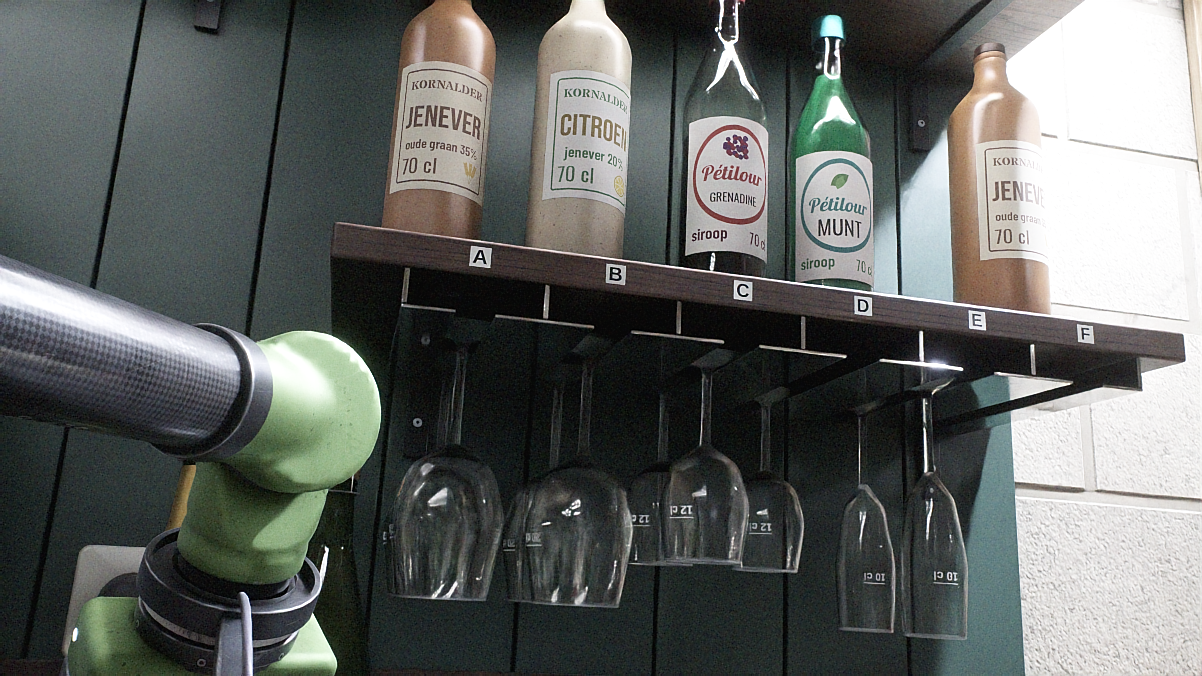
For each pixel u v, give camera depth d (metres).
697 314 0.732
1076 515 1.040
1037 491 1.037
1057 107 1.159
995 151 0.866
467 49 0.794
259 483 0.375
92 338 0.272
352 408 0.393
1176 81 1.209
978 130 0.878
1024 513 1.025
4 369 0.249
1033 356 0.760
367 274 0.679
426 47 0.790
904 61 1.077
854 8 0.987
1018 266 0.839
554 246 0.753
